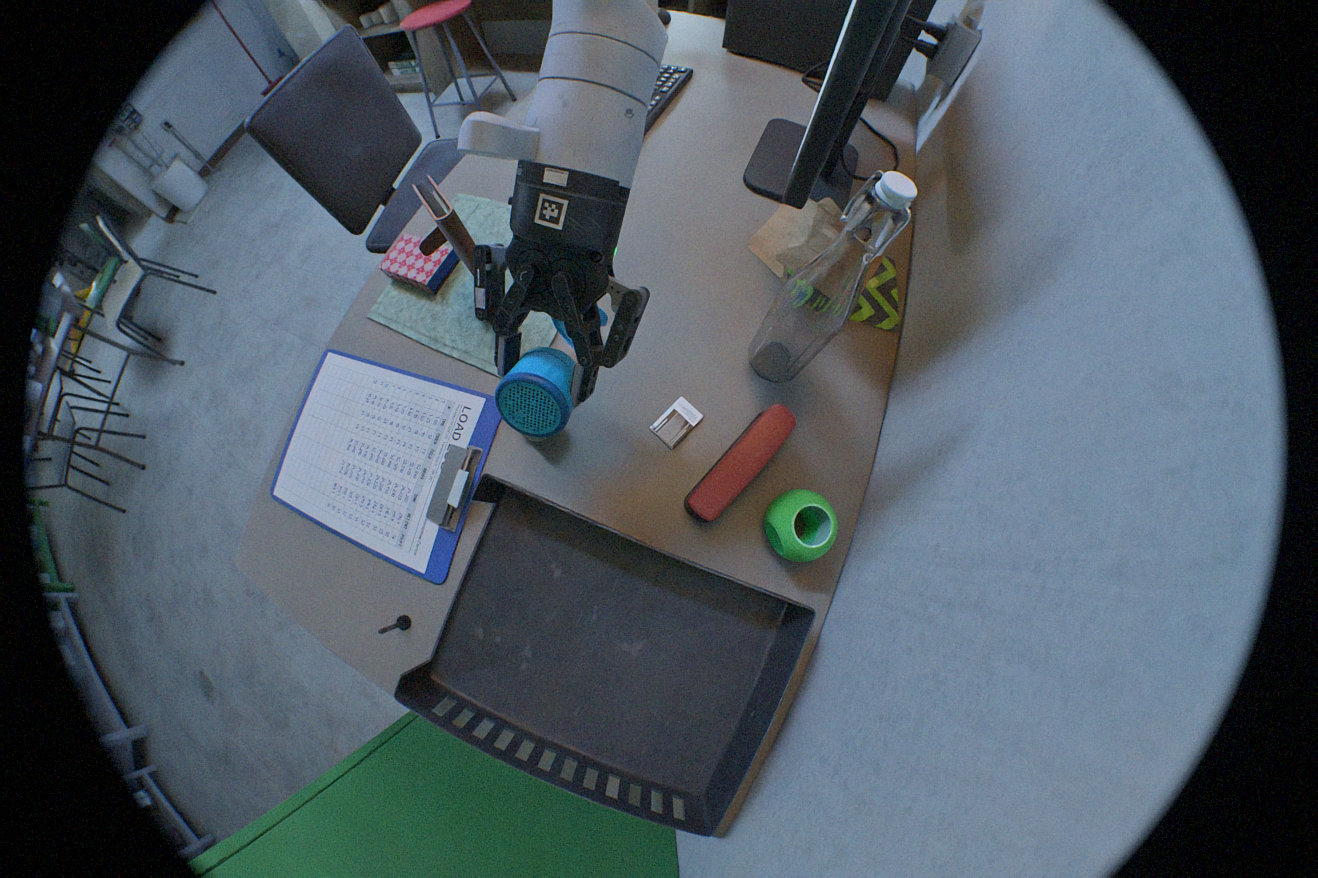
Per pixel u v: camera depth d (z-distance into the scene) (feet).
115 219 5.055
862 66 0.634
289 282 4.345
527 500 1.281
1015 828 0.294
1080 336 0.553
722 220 1.581
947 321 1.133
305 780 2.797
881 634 0.906
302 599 1.183
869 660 0.900
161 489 3.571
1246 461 0.174
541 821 1.188
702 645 1.176
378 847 0.720
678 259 1.525
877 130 1.808
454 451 1.281
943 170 1.395
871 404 1.386
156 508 3.496
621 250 1.535
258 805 2.574
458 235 0.995
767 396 1.388
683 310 1.468
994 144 0.968
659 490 1.306
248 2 3.131
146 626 3.027
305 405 1.356
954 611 0.693
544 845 1.061
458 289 1.477
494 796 1.224
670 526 1.279
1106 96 0.400
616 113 0.550
